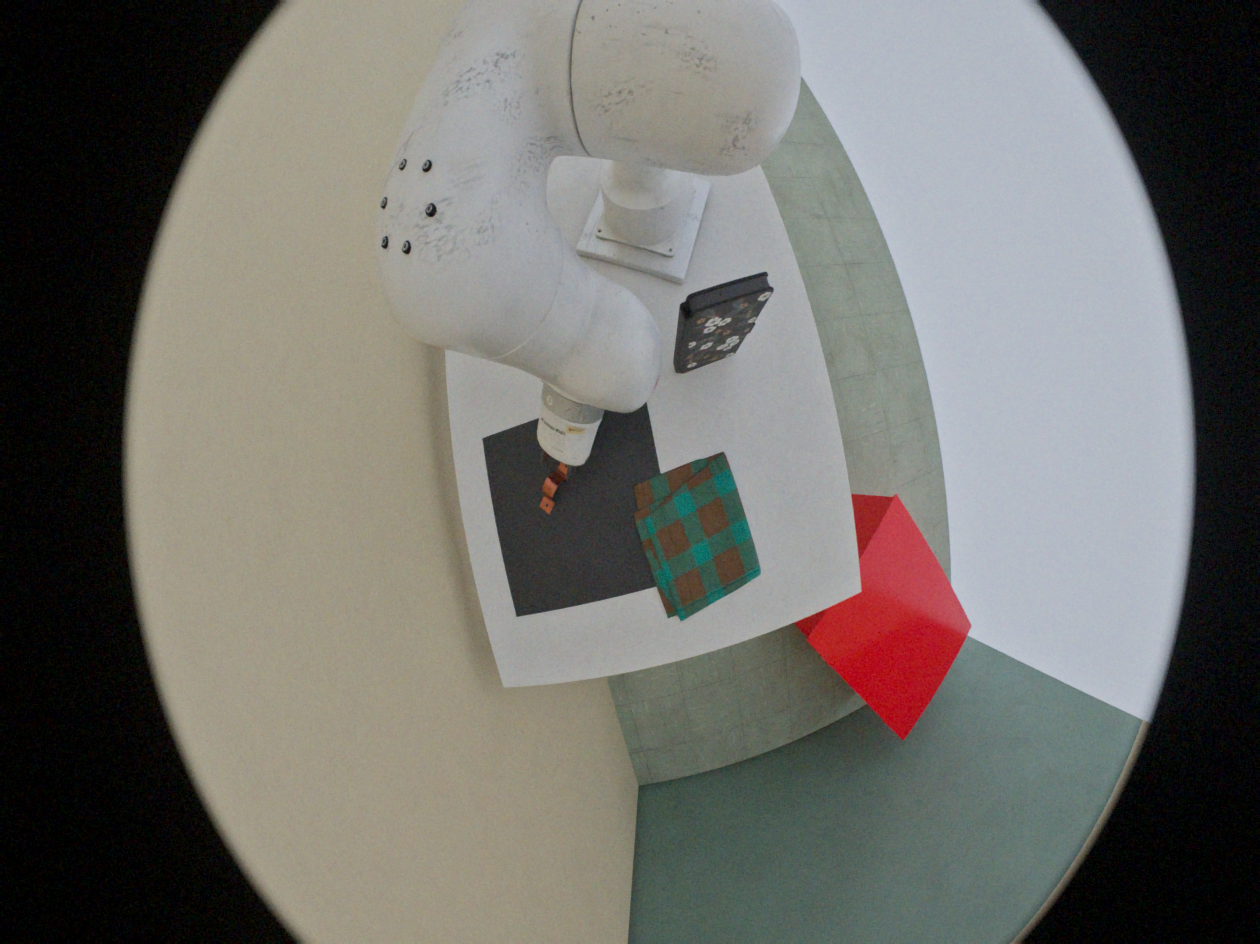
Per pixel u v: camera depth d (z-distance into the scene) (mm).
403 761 226
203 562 68
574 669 416
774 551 421
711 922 502
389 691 248
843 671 796
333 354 248
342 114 187
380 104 259
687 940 458
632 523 420
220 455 96
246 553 115
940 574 804
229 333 100
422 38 313
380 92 250
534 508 420
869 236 1217
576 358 201
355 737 178
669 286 433
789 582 420
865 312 1203
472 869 233
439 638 368
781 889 543
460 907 177
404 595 322
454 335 103
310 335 209
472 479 425
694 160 103
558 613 419
